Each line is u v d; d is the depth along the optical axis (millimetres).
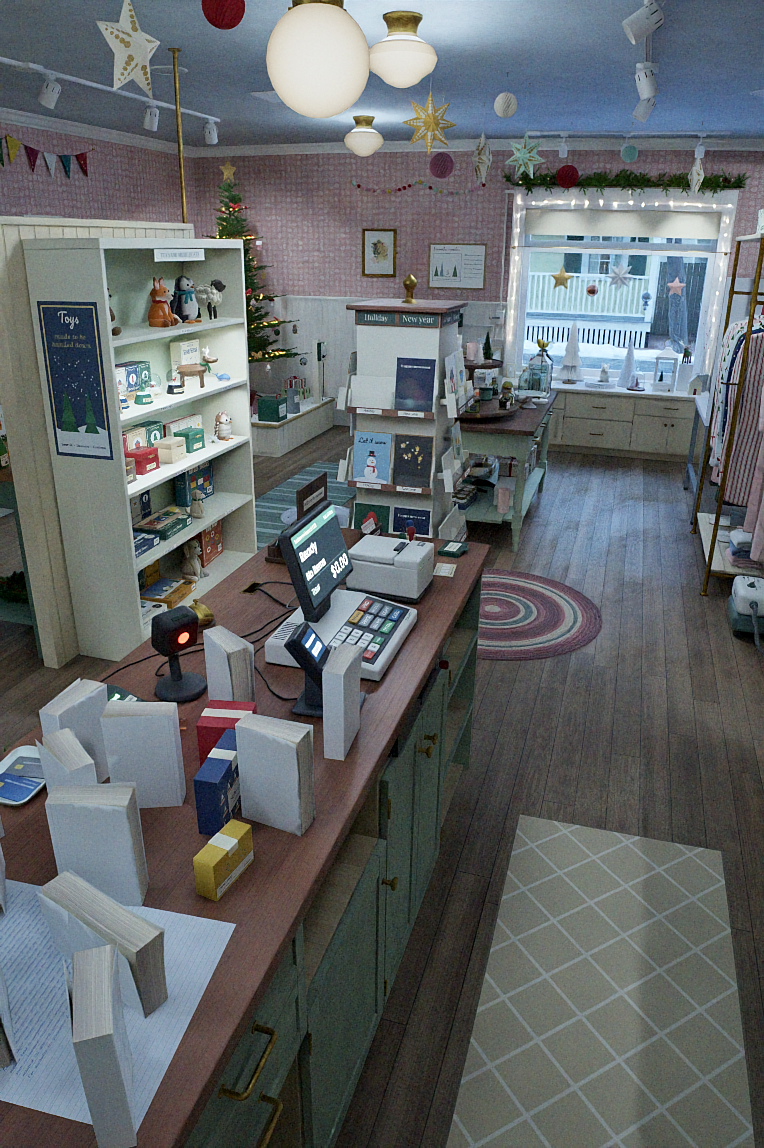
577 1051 1862
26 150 5701
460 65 4137
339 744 1403
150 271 3802
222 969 996
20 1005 936
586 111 5423
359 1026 1668
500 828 2611
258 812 1251
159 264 3866
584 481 6516
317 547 1752
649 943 2165
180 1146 808
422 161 7240
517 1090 1771
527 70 4215
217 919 1072
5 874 1138
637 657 3719
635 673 3578
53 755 1135
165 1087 847
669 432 7052
